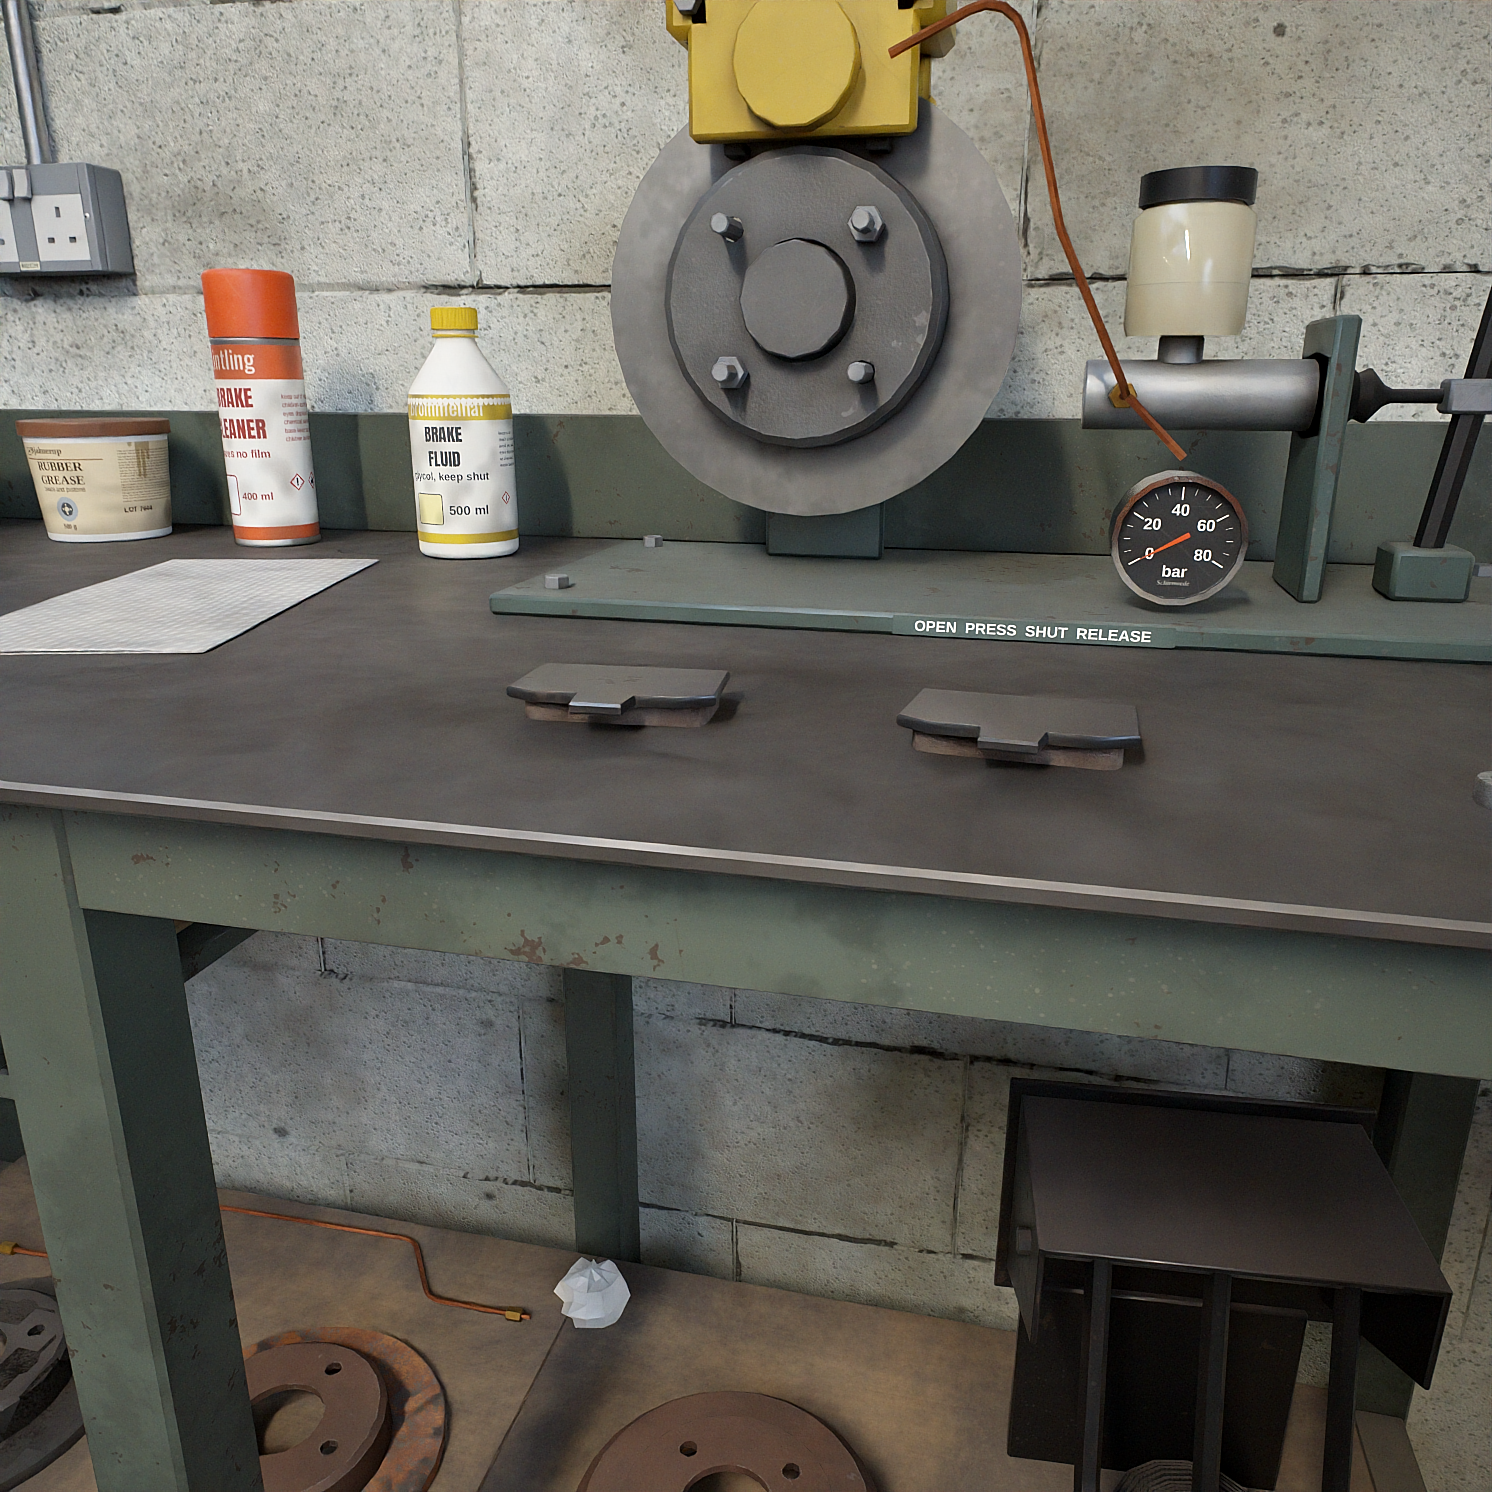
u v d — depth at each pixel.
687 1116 1.185
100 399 1.107
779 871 0.332
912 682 0.521
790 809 0.368
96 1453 0.523
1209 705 0.485
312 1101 1.300
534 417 0.961
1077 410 0.908
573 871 0.378
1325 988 0.331
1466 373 0.621
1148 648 0.586
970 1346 1.026
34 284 1.089
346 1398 0.925
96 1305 0.494
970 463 0.890
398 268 1.002
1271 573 0.736
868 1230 1.173
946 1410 0.962
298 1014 1.268
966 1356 1.015
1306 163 0.825
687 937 0.375
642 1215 1.237
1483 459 0.809
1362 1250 0.679
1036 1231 0.697
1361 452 0.826
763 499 0.726
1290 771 0.404
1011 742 0.392
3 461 1.095
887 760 0.415
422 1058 1.245
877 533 0.782
